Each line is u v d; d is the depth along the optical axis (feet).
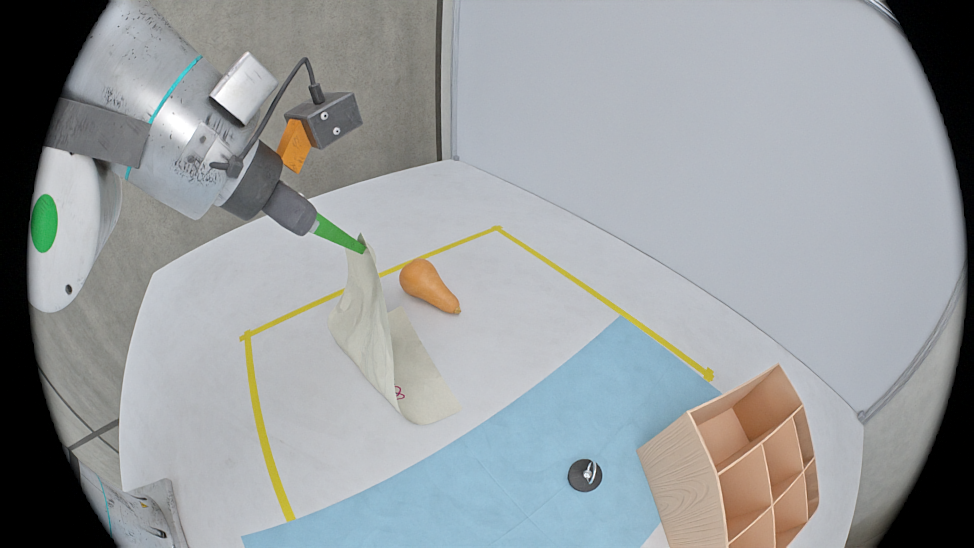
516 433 1.032
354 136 3.332
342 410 1.031
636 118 1.715
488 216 2.403
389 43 2.855
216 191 0.386
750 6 0.691
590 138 2.083
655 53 1.365
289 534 0.545
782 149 1.005
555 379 1.240
